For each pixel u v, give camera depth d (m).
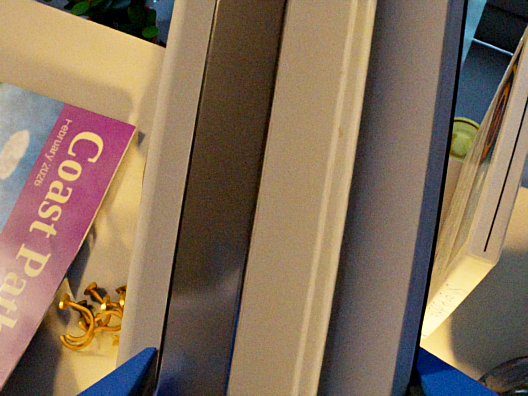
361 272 0.114
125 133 0.532
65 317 0.492
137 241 0.141
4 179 0.525
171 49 0.142
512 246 0.493
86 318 0.484
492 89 0.931
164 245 0.140
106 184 0.519
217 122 0.108
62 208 0.514
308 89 0.139
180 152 0.140
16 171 0.527
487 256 0.298
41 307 0.481
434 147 0.116
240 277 0.107
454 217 0.427
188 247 0.108
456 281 0.336
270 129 0.110
